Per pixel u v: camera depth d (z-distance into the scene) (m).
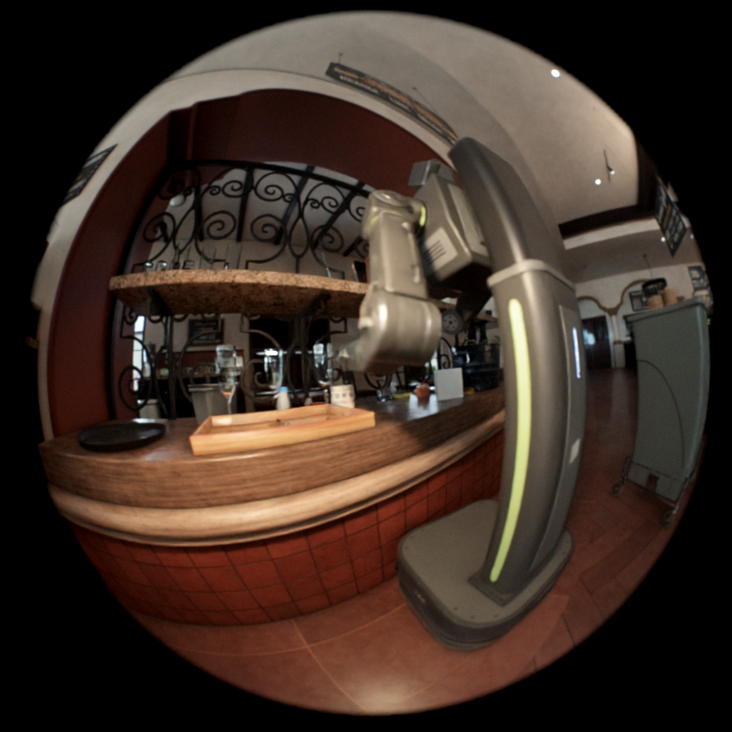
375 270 0.316
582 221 2.649
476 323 1.599
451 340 6.049
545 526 0.206
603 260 3.467
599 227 2.544
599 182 1.305
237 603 0.234
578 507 0.525
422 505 0.613
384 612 0.352
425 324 0.253
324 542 0.418
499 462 0.966
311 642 0.209
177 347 2.402
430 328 0.255
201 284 0.524
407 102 0.557
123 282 0.327
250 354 3.068
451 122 1.319
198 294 0.583
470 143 0.255
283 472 0.379
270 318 3.407
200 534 0.225
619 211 1.546
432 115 0.710
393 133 1.216
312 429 0.455
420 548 0.443
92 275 0.255
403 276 0.278
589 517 0.419
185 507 0.246
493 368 1.006
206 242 2.646
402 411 0.724
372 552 0.489
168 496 0.229
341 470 0.451
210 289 0.576
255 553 0.318
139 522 0.147
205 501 0.275
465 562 0.349
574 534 0.392
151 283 0.401
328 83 0.762
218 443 0.337
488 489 0.893
